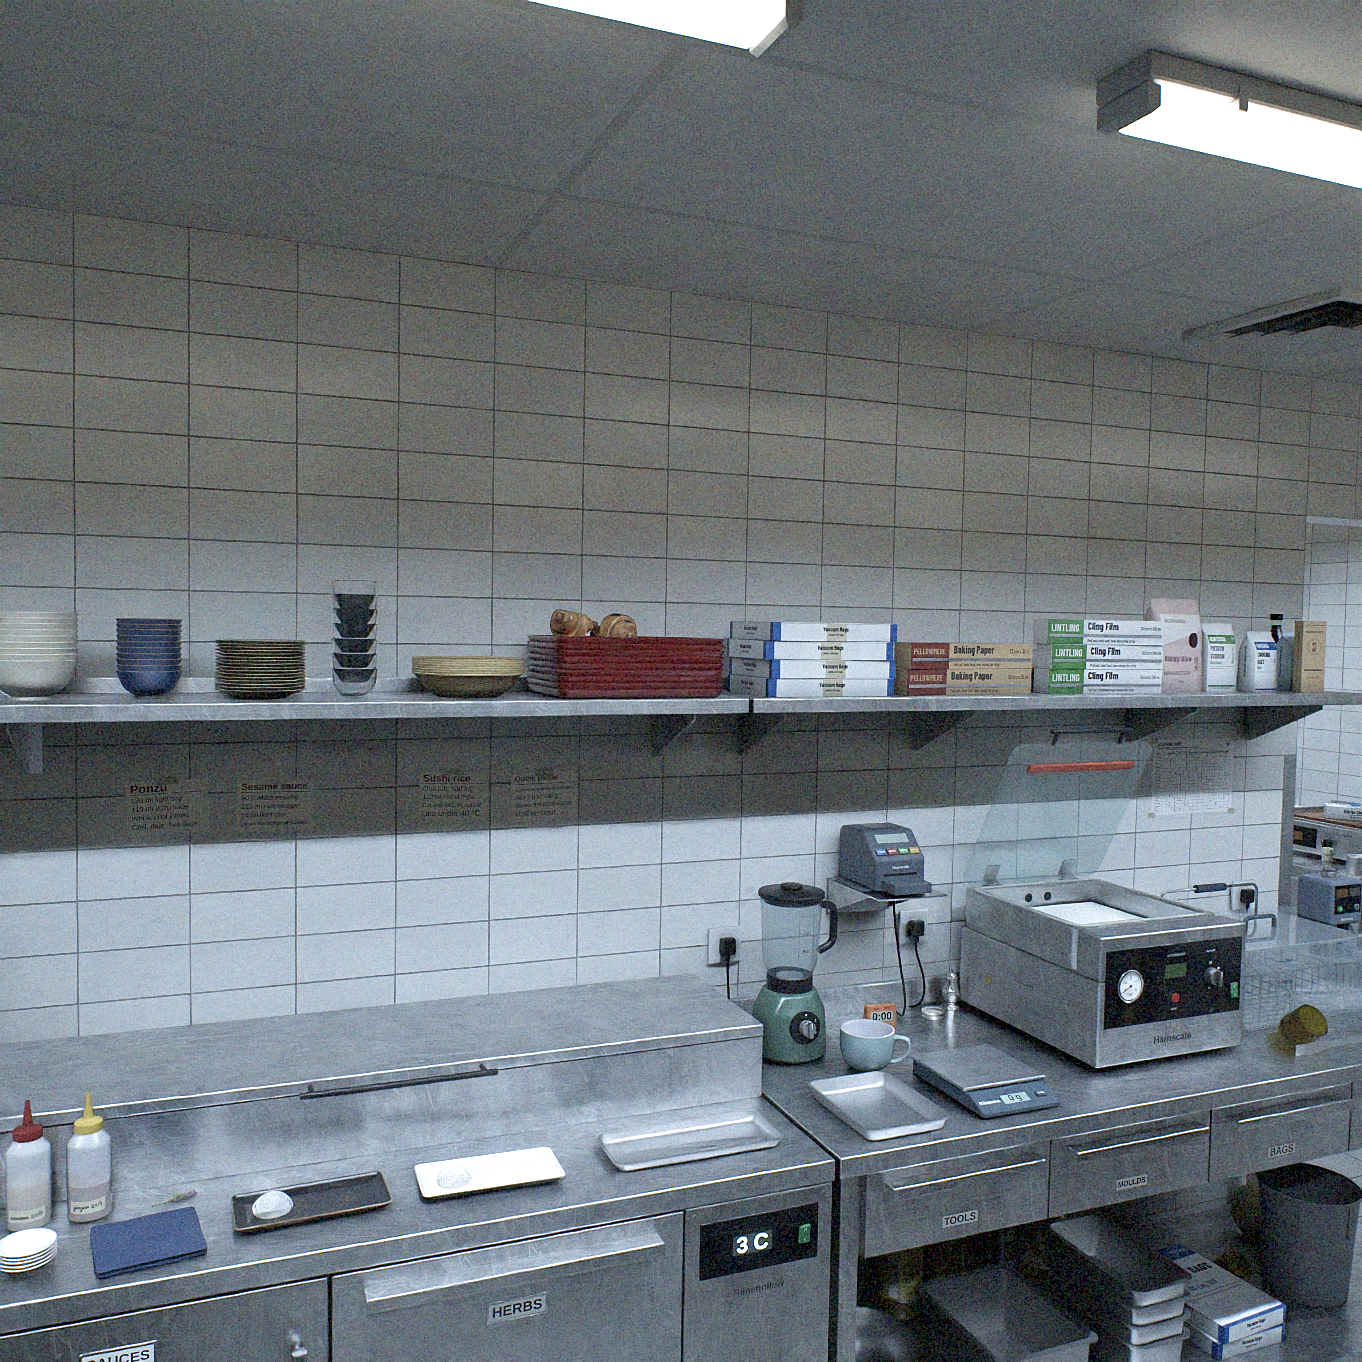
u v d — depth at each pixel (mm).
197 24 1486
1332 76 1569
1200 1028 2624
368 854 2457
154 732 2290
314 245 2356
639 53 1545
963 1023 2844
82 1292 1646
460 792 2523
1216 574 3308
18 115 1766
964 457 2968
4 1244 1696
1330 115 1630
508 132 1803
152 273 2247
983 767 3038
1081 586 3129
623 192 2047
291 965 2410
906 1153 2161
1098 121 1594
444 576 2488
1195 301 2652
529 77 1619
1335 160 1670
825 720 2855
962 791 3017
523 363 2529
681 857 2728
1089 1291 2681
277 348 2339
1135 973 2537
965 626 2995
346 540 2408
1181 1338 2583
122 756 2270
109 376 2228
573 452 2581
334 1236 1810
